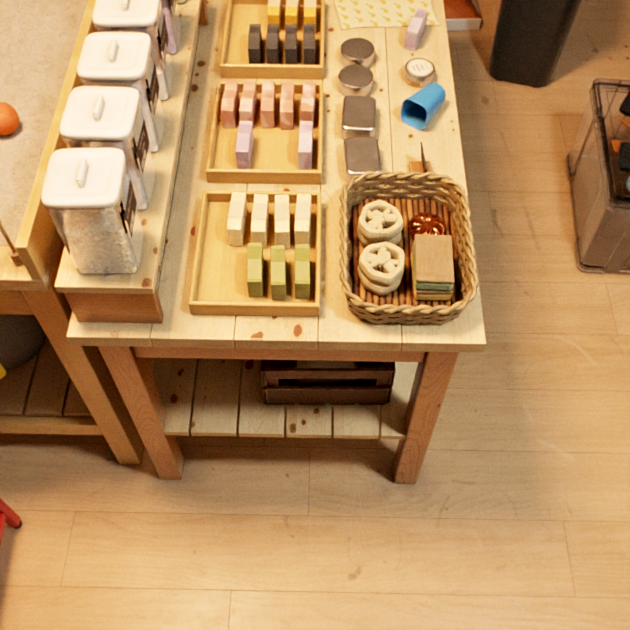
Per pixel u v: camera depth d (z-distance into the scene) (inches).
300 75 66.00
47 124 57.51
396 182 57.09
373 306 50.15
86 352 59.66
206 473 78.64
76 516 76.11
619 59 115.13
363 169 58.47
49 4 65.70
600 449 80.20
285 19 68.20
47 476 78.42
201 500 77.05
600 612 71.17
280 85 64.13
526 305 90.29
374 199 58.36
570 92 111.01
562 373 85.23
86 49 49.63
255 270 52.05
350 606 71.42
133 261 47.78
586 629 70.35
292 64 66.55
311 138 58.99
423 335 51.92
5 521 73.28
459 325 52.37
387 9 71.74
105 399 66.12
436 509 76.59
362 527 75.56
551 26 101.87
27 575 72.93
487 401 83.28
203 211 56.23
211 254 55.33
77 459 79.46
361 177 56.42
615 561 73.77
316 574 73.04
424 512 76.41
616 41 117.49
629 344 87.34
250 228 56.69
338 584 72.53
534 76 109.54
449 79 66.43
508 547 74.50
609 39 117.75
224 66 65.34
